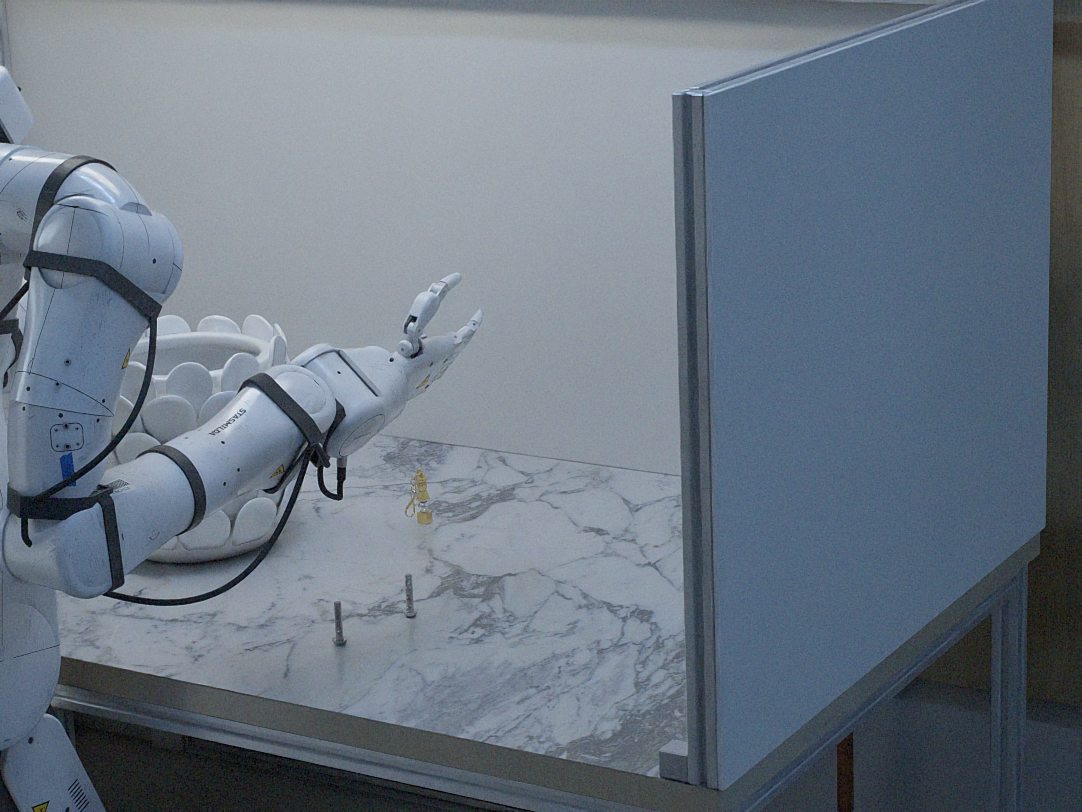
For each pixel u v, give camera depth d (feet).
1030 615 11.189
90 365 7.532
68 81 11.613
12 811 8.525
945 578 8.912
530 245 10.581
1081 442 10.866
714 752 7.573
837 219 7.835
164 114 11.381
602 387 10.577
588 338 10.551
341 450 8.543
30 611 8.262
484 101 10.519
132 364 9.399
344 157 10.945
